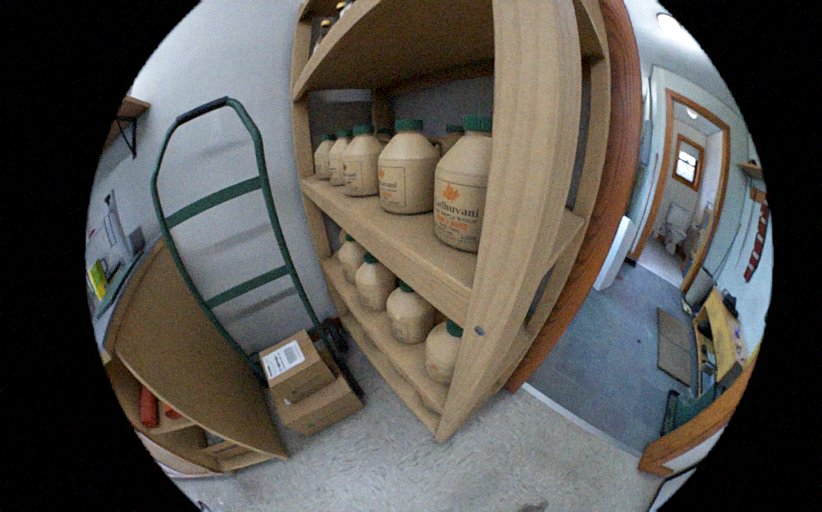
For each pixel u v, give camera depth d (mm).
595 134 244
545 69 59
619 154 264
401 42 255
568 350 947
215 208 472
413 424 683
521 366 686
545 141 78
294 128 520
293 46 341
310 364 535
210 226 477
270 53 331
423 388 401
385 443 600
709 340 505
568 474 380
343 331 1088
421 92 589
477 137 173
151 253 217
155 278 227
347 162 341
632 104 190
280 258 738
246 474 270
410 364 453
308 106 512
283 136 550
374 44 252
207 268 508
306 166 614
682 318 889
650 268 1581
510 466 489
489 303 147
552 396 738
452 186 184
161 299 237
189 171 340
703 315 665
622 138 244
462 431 653
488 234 126
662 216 2165
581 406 653
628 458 299
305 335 627
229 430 261
